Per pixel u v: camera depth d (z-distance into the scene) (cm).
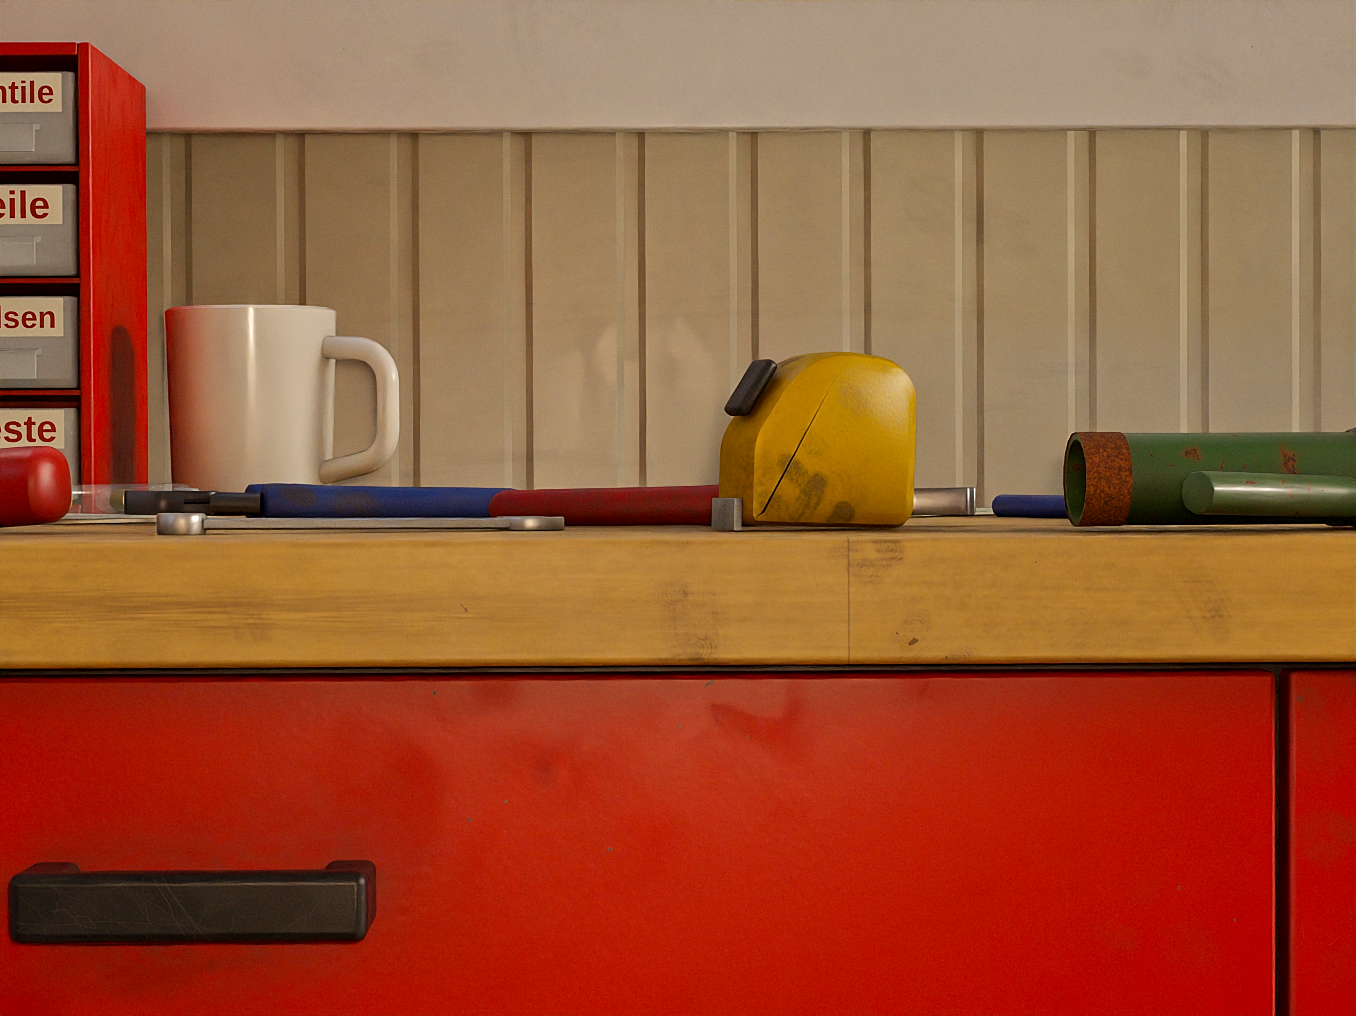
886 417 107.0
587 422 171.9
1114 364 172.3
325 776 99.0
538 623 97.0
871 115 155.3
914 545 97.2
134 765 98.9
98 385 139.9
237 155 171.3
